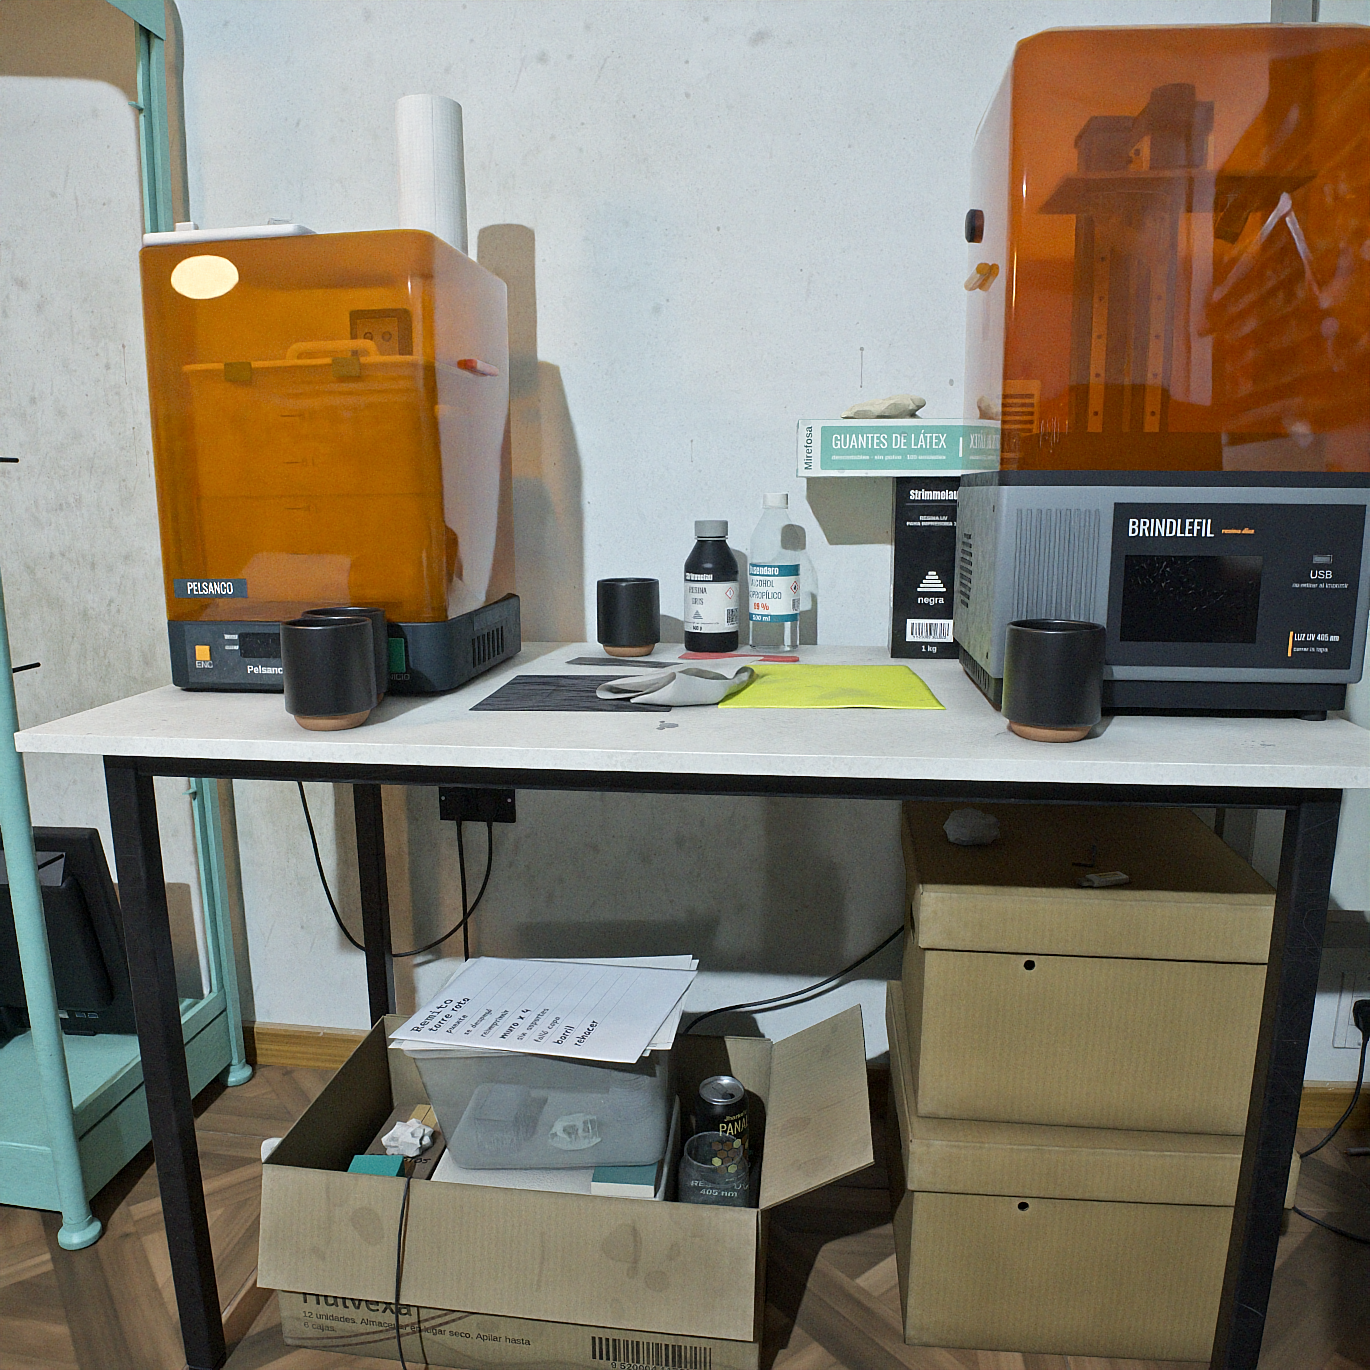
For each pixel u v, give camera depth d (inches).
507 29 54.01
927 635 51.04
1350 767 30.73
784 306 54.83
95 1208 52.80
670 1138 48.79
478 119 55.06
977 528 40.81
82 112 57.73
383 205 56.55
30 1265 48.48
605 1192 44.49
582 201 55.17
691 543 57.78
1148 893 40.95
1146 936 40.28
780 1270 48.88
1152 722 36.93
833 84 52.47
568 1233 40.45
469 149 55.41
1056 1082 42.24
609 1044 42.78
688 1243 39.80
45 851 54.87
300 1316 43.65
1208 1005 40.75
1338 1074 58.46
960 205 52.77
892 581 51.37
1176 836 47.64
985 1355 43.50
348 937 61.17
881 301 54.15
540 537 58.82
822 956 61.21
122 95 57.26
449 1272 40.87
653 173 54.44
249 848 64.88
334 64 55.47
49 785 66.02
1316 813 32.10
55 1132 48.66
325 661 35.55
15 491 62.58
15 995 57.58
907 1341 44.12
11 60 57.70
